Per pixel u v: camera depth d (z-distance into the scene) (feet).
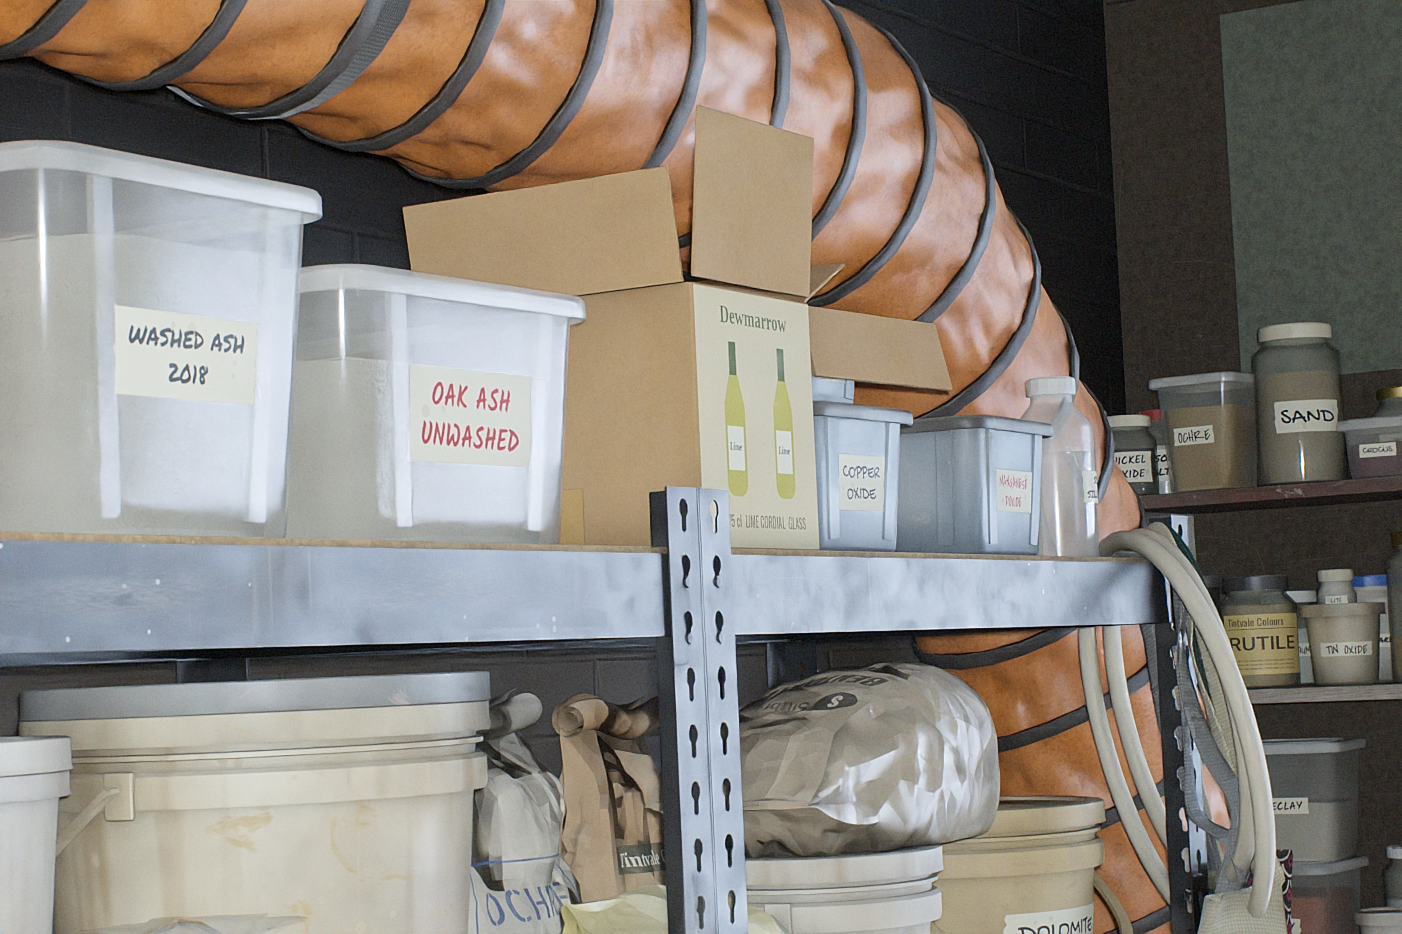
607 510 6.379
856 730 7.054
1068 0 12.050
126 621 4.595
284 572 4.942
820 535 6.835
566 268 6.447
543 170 6.930
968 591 7.218
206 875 5.466
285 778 5.457
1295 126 11.835
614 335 6.389
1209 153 12.065
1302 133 11.816
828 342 6.940
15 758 4.984
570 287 6.448
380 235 7.847
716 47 7.105
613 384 6.385
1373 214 11.631
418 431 5.513
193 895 5.469
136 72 5.889
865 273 8.040
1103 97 12.291
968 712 7.406
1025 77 11.610
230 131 7.340
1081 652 8.953
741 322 6.464
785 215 6.642
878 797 7.034
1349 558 11.647
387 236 7.874
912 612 6.946
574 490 6.429
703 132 6.315
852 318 7.073
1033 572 7.559
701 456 6.262
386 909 5.587
